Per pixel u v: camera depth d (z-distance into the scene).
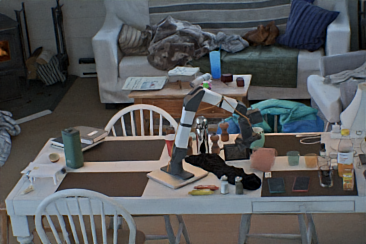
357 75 6.379
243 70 7.189
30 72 8.177
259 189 4.122
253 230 5.301
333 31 6.998
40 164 4.595
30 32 8.427
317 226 5.287
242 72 7.196
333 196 3.994
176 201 4.107
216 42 7.394
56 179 4.414
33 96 7.987
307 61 7.109
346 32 6.985
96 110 7.561
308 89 6.579
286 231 5.258
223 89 6.298
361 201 3.982
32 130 7.219
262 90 7.262
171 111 6.358
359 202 3.985
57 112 7.590
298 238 5.166
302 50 7.287
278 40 7.389
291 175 4.238
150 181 4.303
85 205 4.180
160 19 7.739
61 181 4.380
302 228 4.629
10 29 7.732
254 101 7.468
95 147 4.772
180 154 4.252
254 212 4.075
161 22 7.514
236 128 4.858
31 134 7.134
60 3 8.276
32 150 6.803
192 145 4.698
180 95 6.273
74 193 3.912
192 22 7.717
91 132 4.810
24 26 8.412
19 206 4.231
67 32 8.377
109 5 7.808
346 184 4.023
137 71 7.333
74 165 4.506
